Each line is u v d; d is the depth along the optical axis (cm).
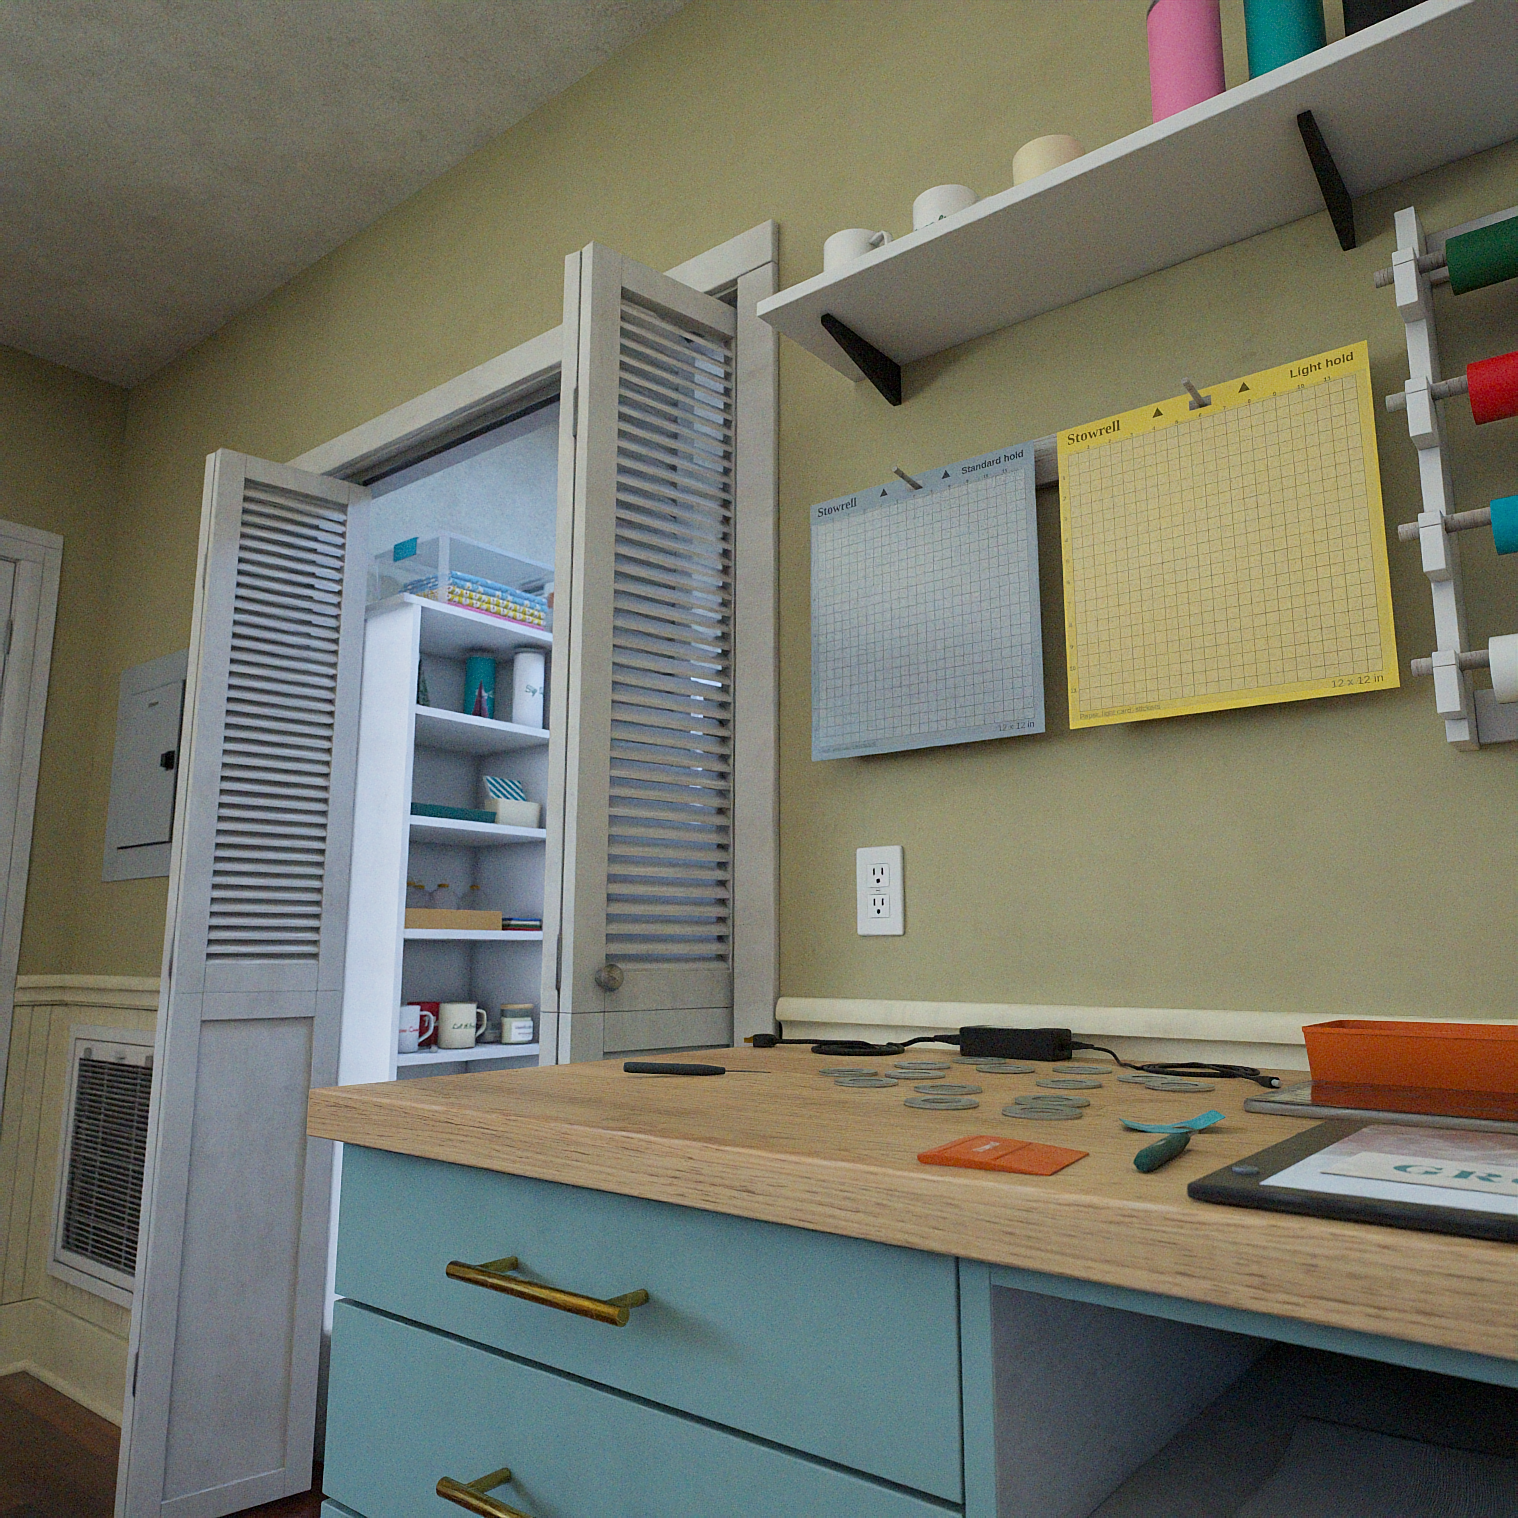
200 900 215.5
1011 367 145.3
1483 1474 69.4
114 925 288.1
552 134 214.5
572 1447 75.3
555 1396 76.9
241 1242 213.5
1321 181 114.2
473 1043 257.0
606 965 149.1
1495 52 101.7
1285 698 114.8
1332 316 121.4
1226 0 133.6
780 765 160.3
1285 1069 113.4
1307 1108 78.7
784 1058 122.5
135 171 236.6
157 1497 198.9
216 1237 210.9
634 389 175.0
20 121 222.4
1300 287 123.9
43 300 283.4
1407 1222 46.6
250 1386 211.5
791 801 158.3
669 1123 75.7
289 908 226.5
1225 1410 79.2
